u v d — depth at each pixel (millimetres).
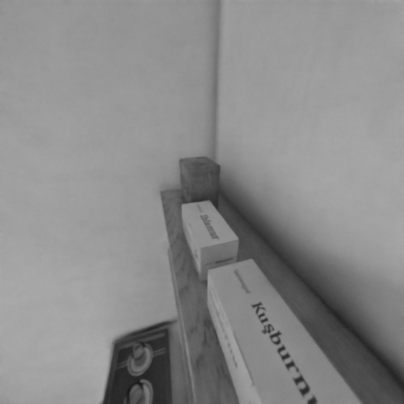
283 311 165
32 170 476
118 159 524
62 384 919
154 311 885
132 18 404
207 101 523
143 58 438
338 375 128
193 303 242
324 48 205
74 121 454
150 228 662
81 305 731
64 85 420
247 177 410
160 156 555
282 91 272
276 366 130
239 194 462
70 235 585
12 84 398
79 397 1013
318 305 240
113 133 490
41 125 440
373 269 185
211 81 503
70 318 745
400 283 167
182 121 528
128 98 464
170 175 593
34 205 515
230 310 166
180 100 502
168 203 509
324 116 213
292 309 234
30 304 659
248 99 364
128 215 613
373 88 167
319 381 125
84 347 849
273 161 314
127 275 731
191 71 478
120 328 867
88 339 833
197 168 383
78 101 439
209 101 525
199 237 263
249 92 357
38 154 464
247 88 362
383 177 167
